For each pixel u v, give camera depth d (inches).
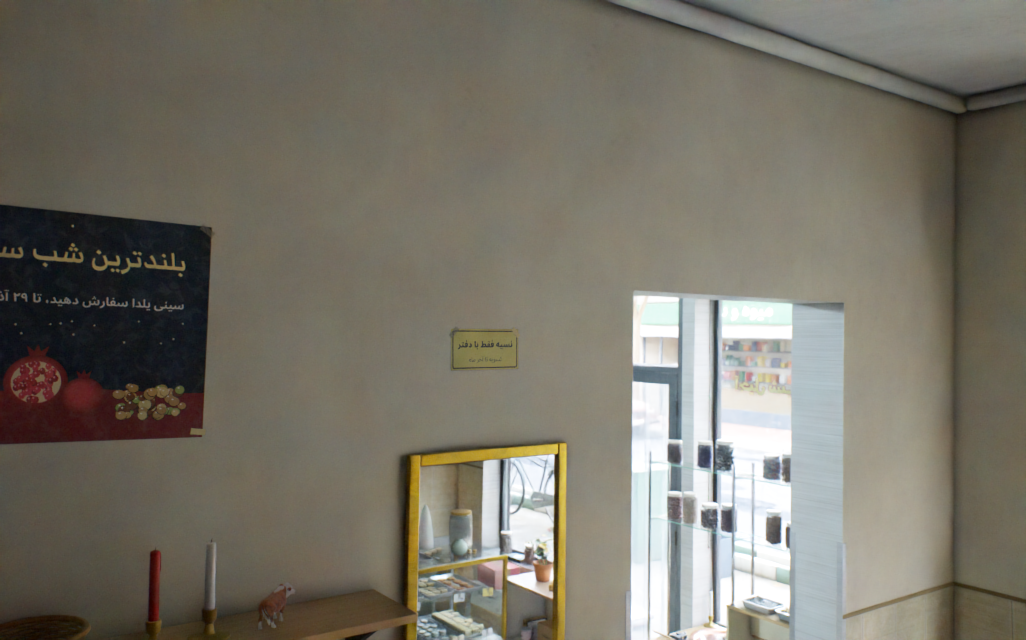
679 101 117.24
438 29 94.63
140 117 76.38
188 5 78.86
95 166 74.21
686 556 212.36
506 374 99.88
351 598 86.22
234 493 81.17
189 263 78.77
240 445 81.51
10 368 70.38
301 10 85.28
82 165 73.61
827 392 141.87
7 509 70.29
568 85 105.62
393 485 91.09
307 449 85.43
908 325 151.17
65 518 72.76
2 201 70.14
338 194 87.50
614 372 110.00
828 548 141.19
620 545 110.42
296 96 84.93
